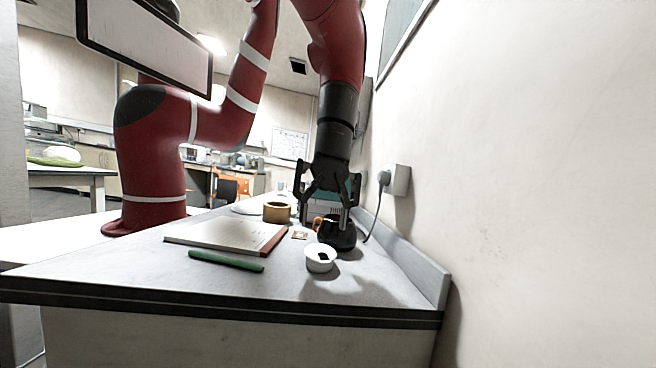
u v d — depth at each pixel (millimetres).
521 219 150
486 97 198
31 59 2744
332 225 338
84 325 165
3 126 576
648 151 93
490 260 173
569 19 132
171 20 413
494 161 181
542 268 132
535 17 155
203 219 381
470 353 182
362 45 236
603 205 106
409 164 363
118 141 355
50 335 162
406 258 304
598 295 104
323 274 256
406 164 376
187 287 180
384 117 556
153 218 416
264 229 370
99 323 167
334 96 231
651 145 92
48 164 788
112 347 171
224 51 2433
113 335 170
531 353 133
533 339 133
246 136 553
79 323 164
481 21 215
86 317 164
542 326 128
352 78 234
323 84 242
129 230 388
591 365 104
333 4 172
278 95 3336
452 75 259
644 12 98
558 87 134
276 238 334
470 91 222
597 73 114
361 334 209
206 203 3387
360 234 497
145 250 228
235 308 182
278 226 407
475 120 210
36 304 155
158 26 395
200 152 3049
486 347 167
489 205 181
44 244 299
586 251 111
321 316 196
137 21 366
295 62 2412
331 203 494
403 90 431
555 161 132
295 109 3410
